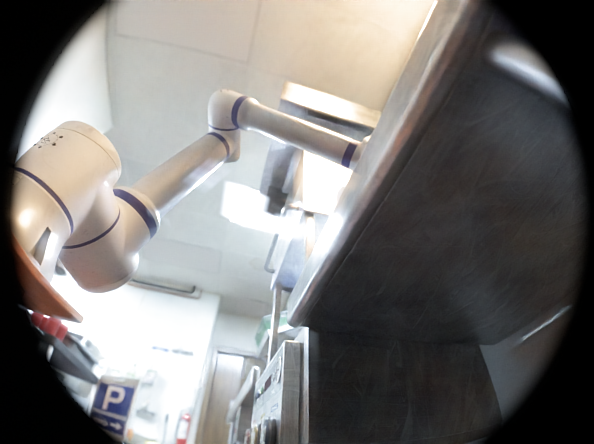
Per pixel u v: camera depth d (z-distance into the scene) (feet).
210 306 13.684
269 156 5.373
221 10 5.675
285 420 1.698
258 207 6.333
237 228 10.790
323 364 1.884
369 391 1.820
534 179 1.054
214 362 13.490
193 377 10.941
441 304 1.801
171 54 6.354
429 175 1.063
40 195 1.002
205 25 5.894
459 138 0.944
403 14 5.681
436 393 1.929
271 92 7.093
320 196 3.498
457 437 1.696
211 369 13.179
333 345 2.020
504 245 1.361
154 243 11.510
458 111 0.873
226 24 5.897
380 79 6.790
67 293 11.511
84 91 5.808
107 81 6.657
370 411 1.712
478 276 1.565
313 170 3.959
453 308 1.847
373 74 6.708
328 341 2.033
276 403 1.900
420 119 0.869
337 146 2.422
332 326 2.036
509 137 0.927
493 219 1.227
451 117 0.890
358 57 6.430
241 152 8.384
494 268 1.509
